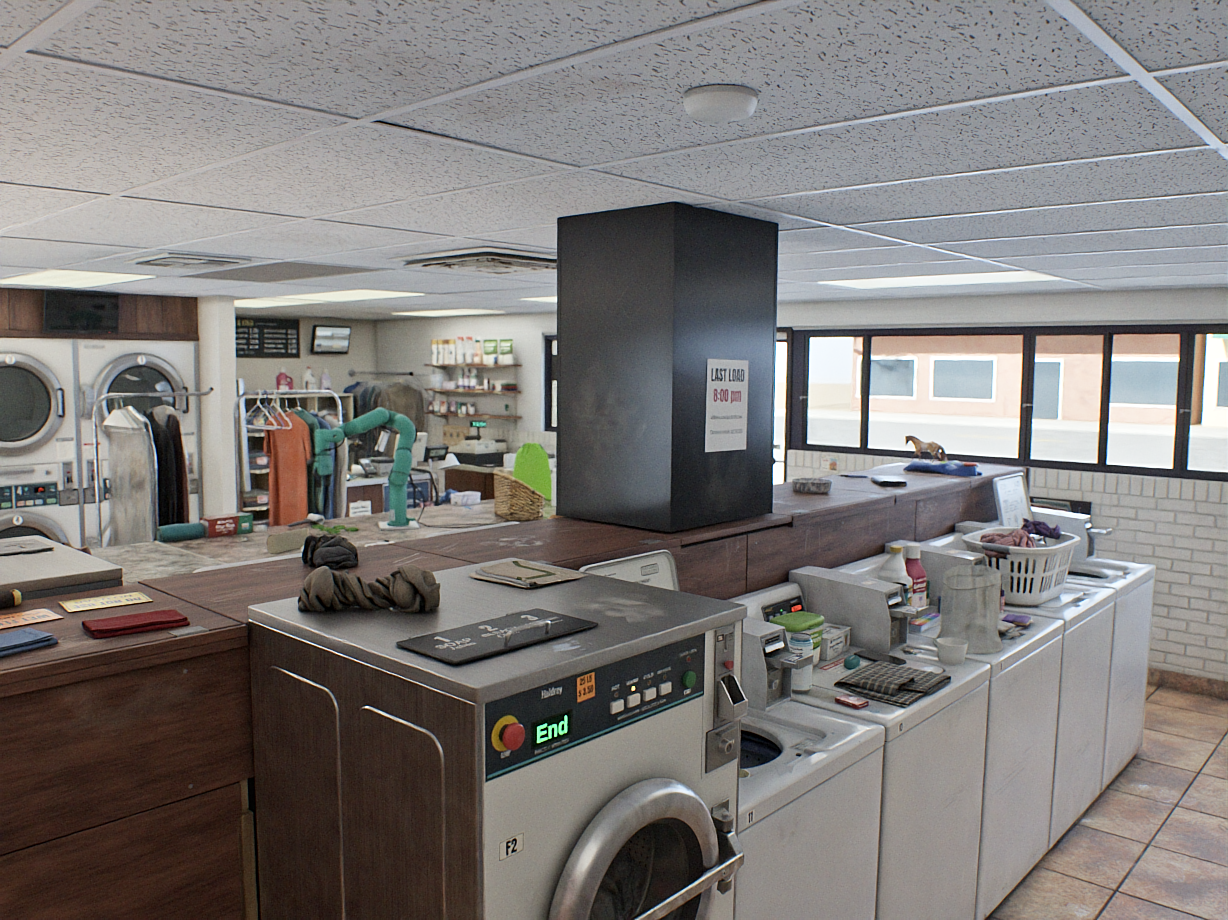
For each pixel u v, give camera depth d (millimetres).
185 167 2307
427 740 1470
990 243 3603
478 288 6036
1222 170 2205
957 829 2844
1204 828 3773
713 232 2916
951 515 4262
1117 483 5615
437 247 3925
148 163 2247
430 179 2466
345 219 3164
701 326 2904
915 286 5548
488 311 8692
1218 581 5281
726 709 1815
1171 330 5398
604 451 3016
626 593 1966
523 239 3652
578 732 1551
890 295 6302
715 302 2947
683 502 2897
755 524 3078
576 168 2298
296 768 1744
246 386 9401
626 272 2910
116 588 2107
